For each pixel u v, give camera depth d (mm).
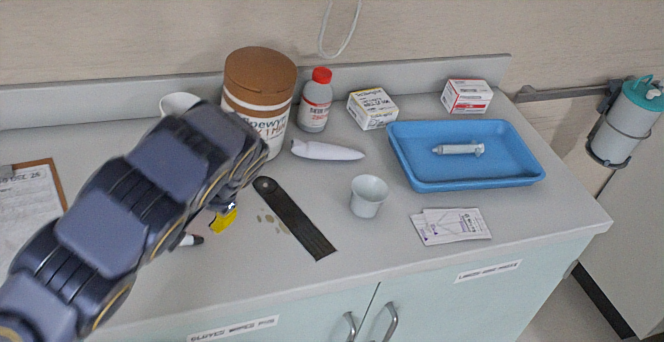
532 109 1762
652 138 2029
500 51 1542
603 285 2286
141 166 428
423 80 1482
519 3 1451
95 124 1216
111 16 1099
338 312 1174
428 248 1161
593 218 1315
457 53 1490
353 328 1170
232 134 498
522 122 1511
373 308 1216
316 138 1318
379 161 1306
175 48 1193
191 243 1047
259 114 1137
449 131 1407
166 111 1165
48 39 1086
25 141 1148
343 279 1074
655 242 2066
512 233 1234
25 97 1124
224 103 1163
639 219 2112
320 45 1228
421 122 1371
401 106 1459
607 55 1716
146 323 946
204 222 1099
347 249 1121
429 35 1415
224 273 1032
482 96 1462
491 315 1464
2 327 389
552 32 1565
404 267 1123
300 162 1256
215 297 996
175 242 753
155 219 414
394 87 1462
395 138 1363
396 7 1323
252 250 1077
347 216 1178
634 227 2134
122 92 1193
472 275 1276
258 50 1174
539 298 1502
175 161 442
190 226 1086
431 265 1155
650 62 1817
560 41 1601
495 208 1276
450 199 1268
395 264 1118
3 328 389
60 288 393
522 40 1544
